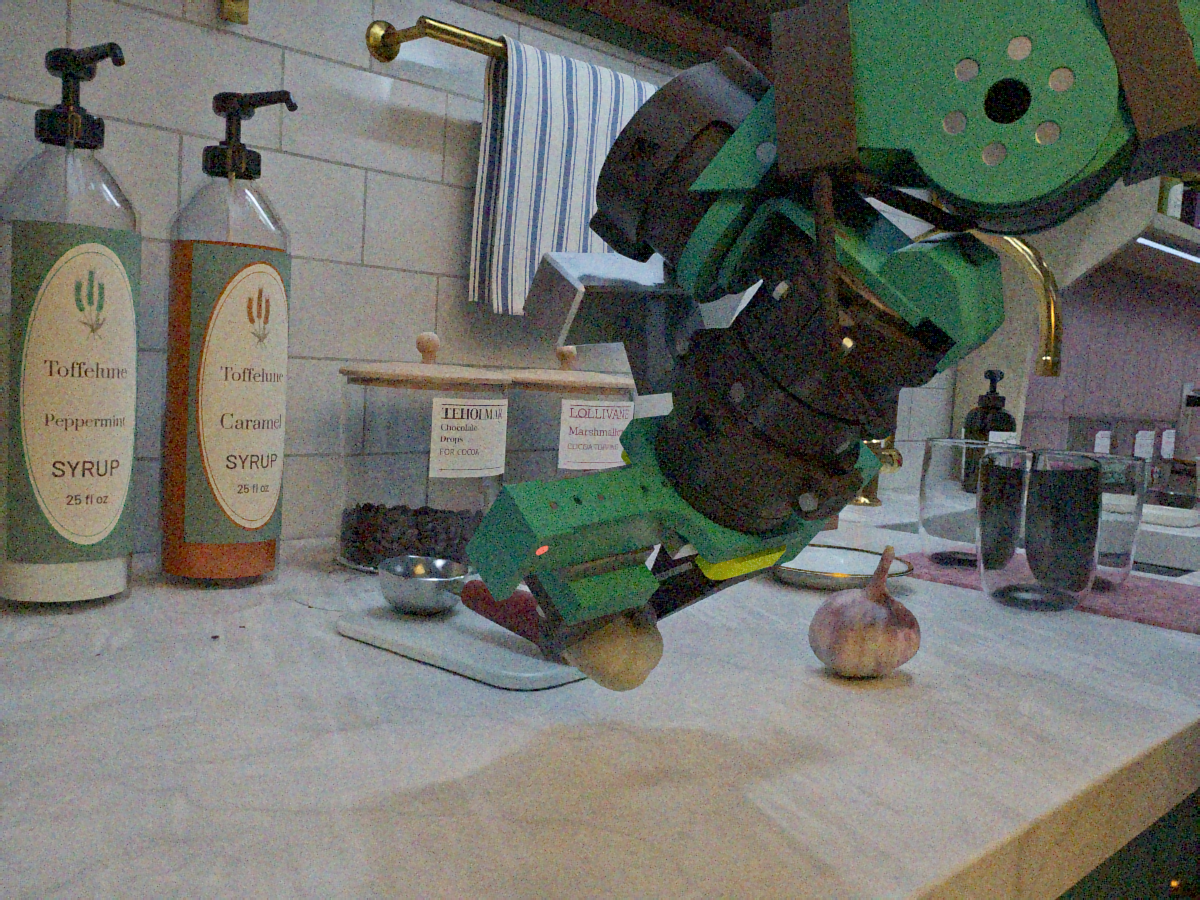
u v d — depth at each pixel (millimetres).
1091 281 1930
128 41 725
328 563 765
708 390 357
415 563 628
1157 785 491
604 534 355
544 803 378
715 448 353
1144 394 2184
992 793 412
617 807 378
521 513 331
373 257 877
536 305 390
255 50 788
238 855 326
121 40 722
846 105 305
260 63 792
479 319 961
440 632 566
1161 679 591
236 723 438
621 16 1069
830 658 548
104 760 392
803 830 369
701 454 364
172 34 745
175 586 668
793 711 497
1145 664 622
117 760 393
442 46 904
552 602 374
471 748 426
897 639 541
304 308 837
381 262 882
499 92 896
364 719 451
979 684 560
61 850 323
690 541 372
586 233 937
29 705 444
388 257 887
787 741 456
